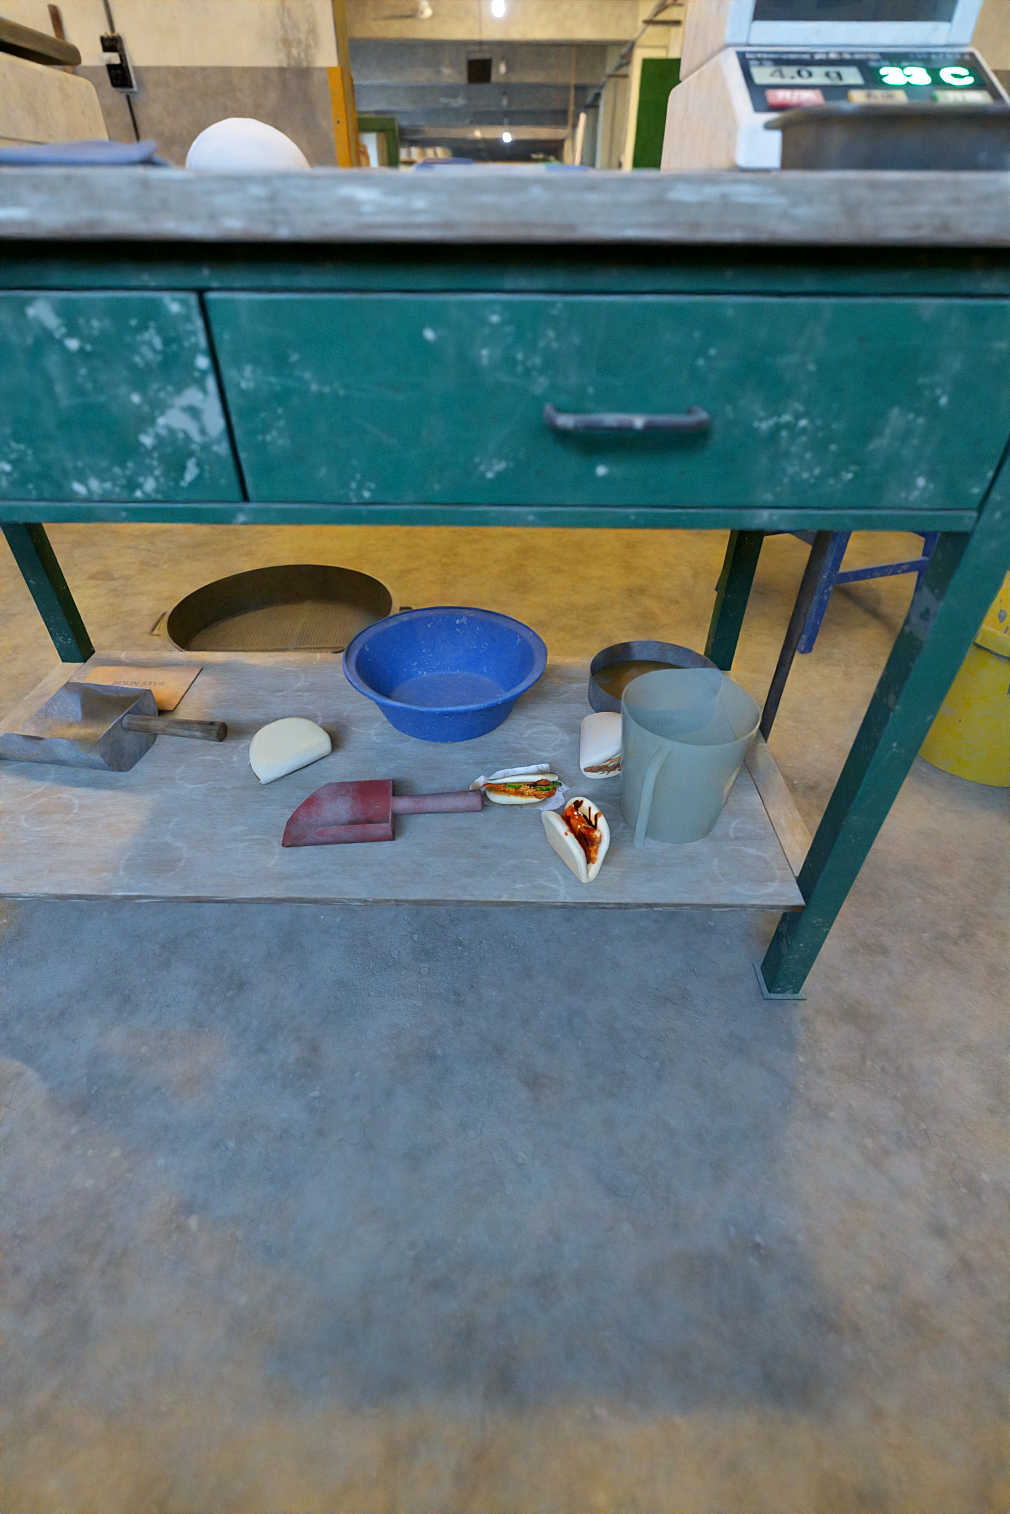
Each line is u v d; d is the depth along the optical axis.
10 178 0.358
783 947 0.824
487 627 1.098
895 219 0.363
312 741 0.921
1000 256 0.398
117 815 0.865
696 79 0.617
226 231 0.371
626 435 0.459
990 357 0.428
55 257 0.406
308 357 0.433
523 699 1.077
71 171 0.356
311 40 2.448
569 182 0.355
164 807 0.877
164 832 0.842
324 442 0.465
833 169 0.395
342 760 0.955
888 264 0.402
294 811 0.858
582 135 9.157
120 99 2.552
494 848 0.824
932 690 0.582
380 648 1.063
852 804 0.666
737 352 0.428
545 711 1.051
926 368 0.432
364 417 0.455
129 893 0.767
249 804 0.883
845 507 0.487
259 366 0.437
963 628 0.545
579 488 0.481
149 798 0.891
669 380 0.438
